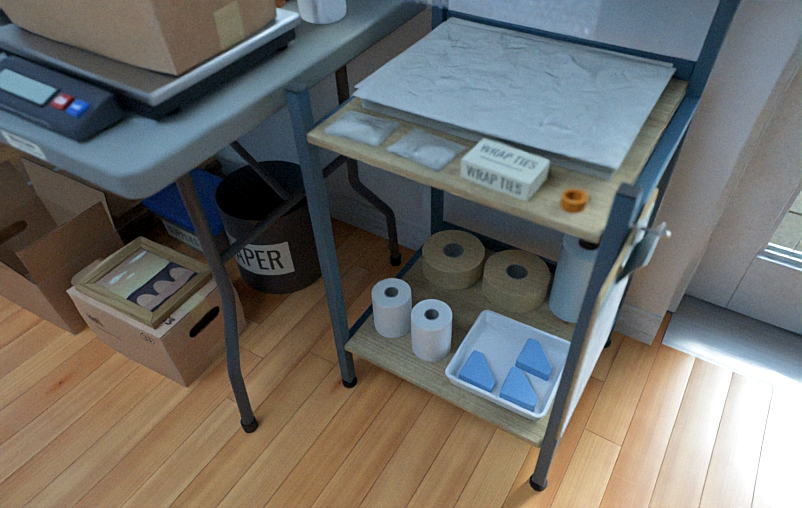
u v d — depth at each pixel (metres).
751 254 1.366
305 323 1.493
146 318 1.235
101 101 0.734
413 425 1.283
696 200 1.140
